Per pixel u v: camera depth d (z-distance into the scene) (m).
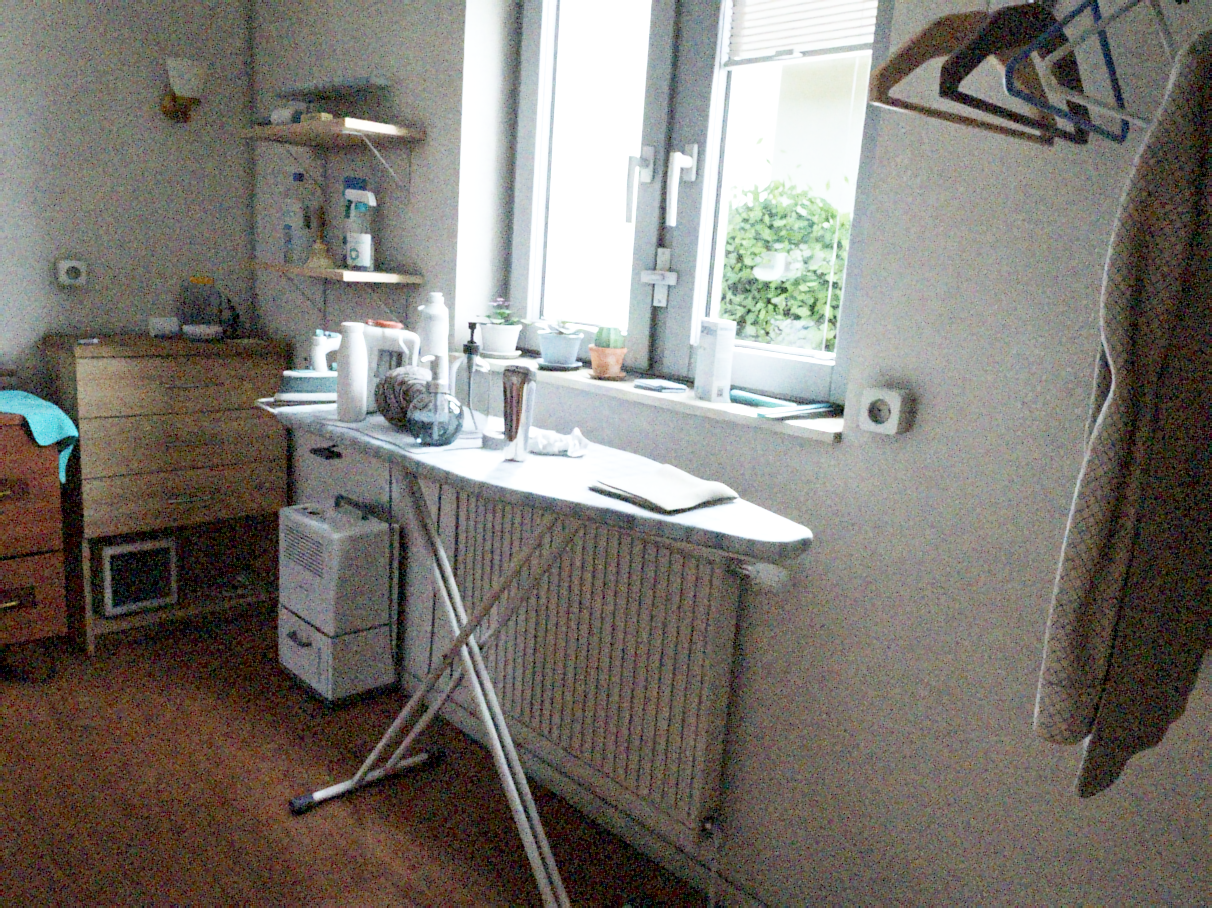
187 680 2.592
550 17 2.168
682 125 1.908
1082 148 1.234
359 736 2.360
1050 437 1.298
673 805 1.781
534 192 2.235
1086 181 1.234
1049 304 1.282
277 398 2.015
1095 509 0.802
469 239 2.269
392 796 2.112
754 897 1.769
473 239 2.277
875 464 1.498
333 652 2.442
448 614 1.822
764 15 1.762
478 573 2.170
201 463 2.795
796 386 1.748
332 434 1.737
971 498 1.388
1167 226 0.762
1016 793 1.382
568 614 1.957
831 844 1.630
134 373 2.615
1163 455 0.837
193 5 2.796
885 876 1.557
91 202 2.711
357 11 2.474
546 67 2.188
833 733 1.605
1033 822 1.367
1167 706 1.048
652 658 1.790
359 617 2.477
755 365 1.811
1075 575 0.821
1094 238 1.234
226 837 1.928
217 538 3.154
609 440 1.936
